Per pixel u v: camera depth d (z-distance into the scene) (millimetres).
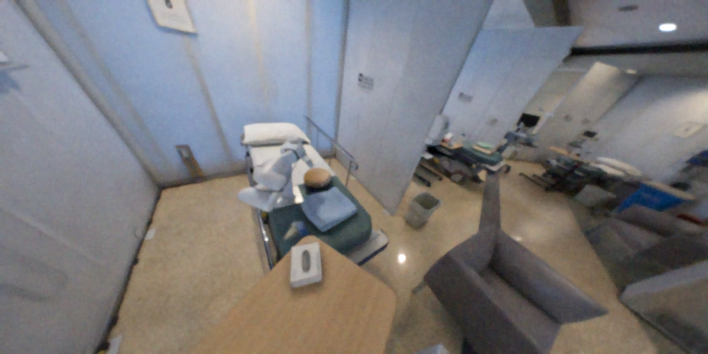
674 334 1514
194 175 2024
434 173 3318
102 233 1114
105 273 1062
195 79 1585
